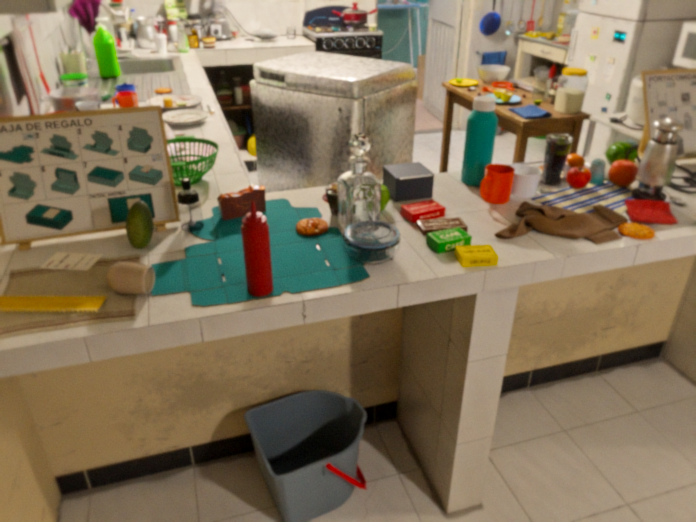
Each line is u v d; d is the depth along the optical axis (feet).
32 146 4.559
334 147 9.835
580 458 6.508
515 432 6.848
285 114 10.091
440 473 5.882
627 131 7.178
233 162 6.308
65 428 5.685
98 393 5.607
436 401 5.699
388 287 4.066
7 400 4.909
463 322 4.846
